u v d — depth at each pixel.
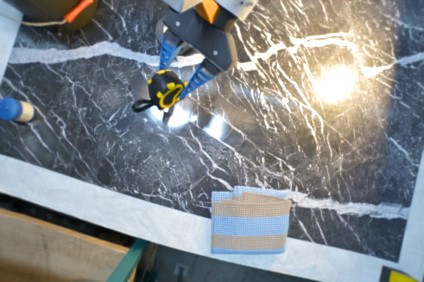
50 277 0.651
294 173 0.690
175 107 0.697
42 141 0.689
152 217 0.682
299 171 0.691
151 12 0.711
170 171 0.688
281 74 0.705
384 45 0.713
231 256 0.678
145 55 0.704
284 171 0.690
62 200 0.681
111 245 0.672
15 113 0.615
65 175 0.684
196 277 1.355
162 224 0.681
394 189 0.690
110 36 0.707
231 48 0.308
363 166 0.693
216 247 0.665
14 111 0.613
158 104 0.368
